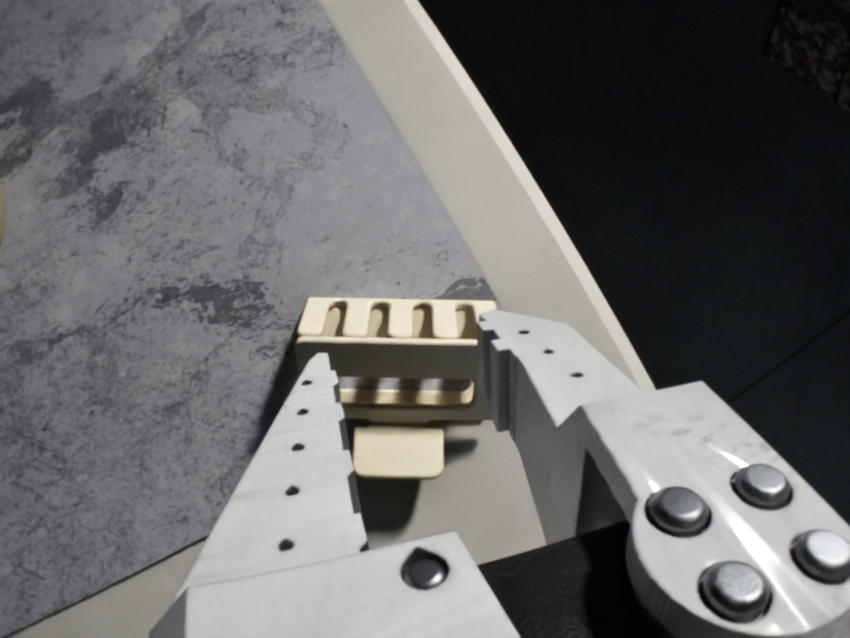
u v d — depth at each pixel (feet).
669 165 4.020
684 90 4.091
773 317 3.912
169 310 1.018
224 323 1.017
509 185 1.061
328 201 1.045
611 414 0.213
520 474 1.004
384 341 0.895
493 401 0.369
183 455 0.990
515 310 1.035
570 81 4.075
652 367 3.857
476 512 0.995
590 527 0.238
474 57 4.081
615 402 0.220
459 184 1.059
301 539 0.211
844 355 3.892
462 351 0.902
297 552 0.204
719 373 3.861
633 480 0.180
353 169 1.052
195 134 1.055
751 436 0.193
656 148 4.032
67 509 0.973
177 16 1.083
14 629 0.942
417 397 0.995
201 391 1.003
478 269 1.036
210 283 1.025
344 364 0.914
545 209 1.079
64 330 1.010
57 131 1.053
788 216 4.000
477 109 1.082
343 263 1.033
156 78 1.067
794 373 3.870
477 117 1.074
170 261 1.028
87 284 1.020
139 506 0.978
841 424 3.834
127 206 1.038
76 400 0.996
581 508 0.232
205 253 1.030
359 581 0.166
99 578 0.961
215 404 1.001
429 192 1.050
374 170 1.053
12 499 0.972
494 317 0.393
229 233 1.035
